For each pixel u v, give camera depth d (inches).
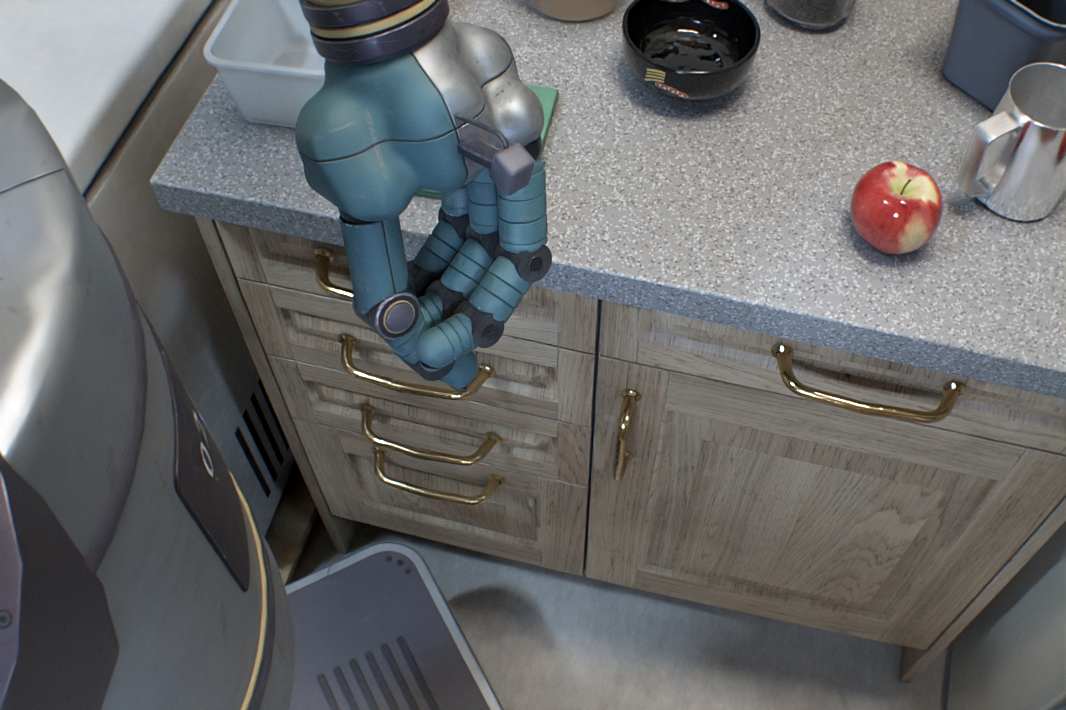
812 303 33.93
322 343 45.94
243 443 57.82
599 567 58.51
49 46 39.58
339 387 48.54
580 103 38.47
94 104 37.87
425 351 27.88
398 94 24.21
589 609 65.31
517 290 28.62
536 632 64.40
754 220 35.72
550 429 47.01
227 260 42.05
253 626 23.84
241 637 22.95
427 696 51.01
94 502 15.63
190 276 47.93
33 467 13.80
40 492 14.07
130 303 18.19
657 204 35.96
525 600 65.50
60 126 37.15
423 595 53.92
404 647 52.32
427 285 30.34
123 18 40.49
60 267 14.89
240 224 36.88
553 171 36.63
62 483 14.61
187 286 47.85
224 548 21.71
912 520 46.37
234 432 56.40
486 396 45.95
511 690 62.37
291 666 27.26
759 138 37.81
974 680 56.76
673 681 62.97
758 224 35.63
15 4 41.07
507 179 23.36
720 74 36.30
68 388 14.54
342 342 44.49
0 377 13.82
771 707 62.21
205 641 20.79
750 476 46.41
